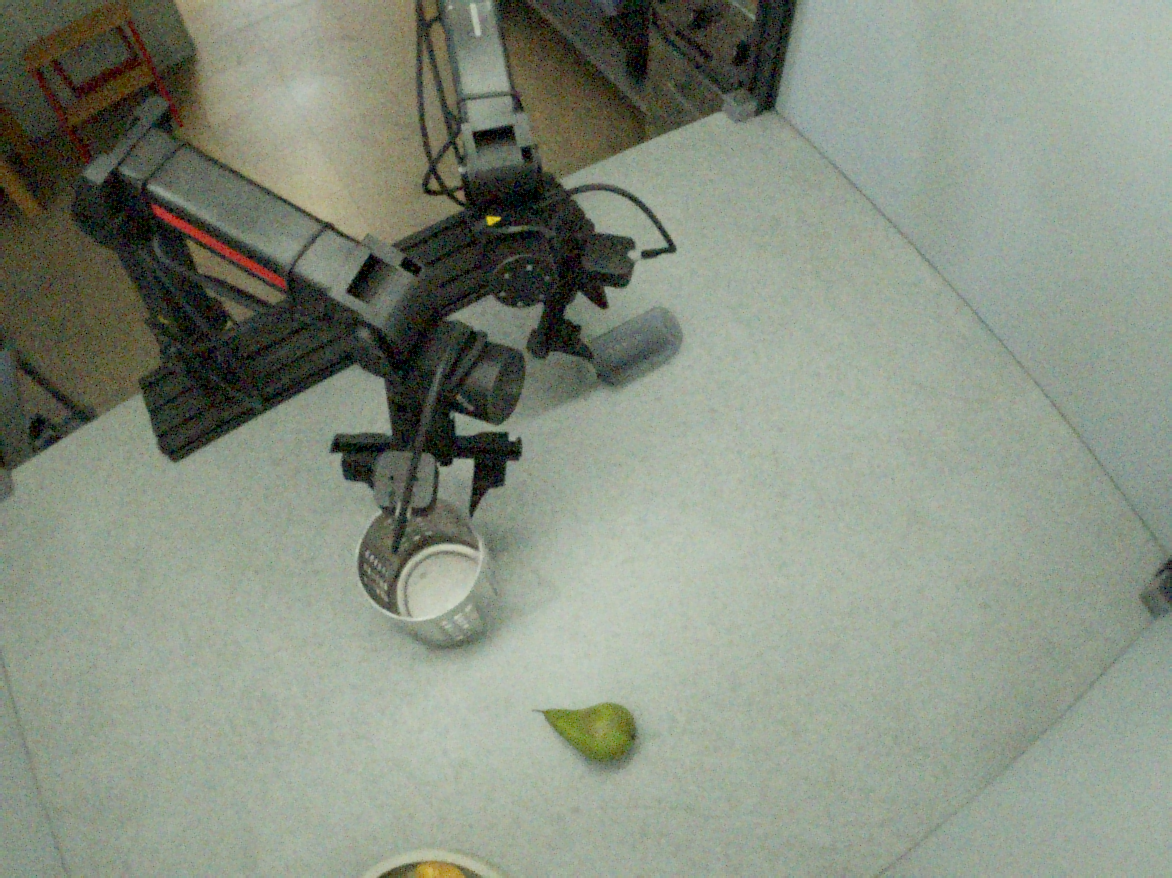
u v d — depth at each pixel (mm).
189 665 785
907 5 776
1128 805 430
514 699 768
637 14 2216
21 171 2413
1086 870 395
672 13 1468
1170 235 617
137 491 877
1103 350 775
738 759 735
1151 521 807
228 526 855
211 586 825
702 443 886
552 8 2240
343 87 2469
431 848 685
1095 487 845
